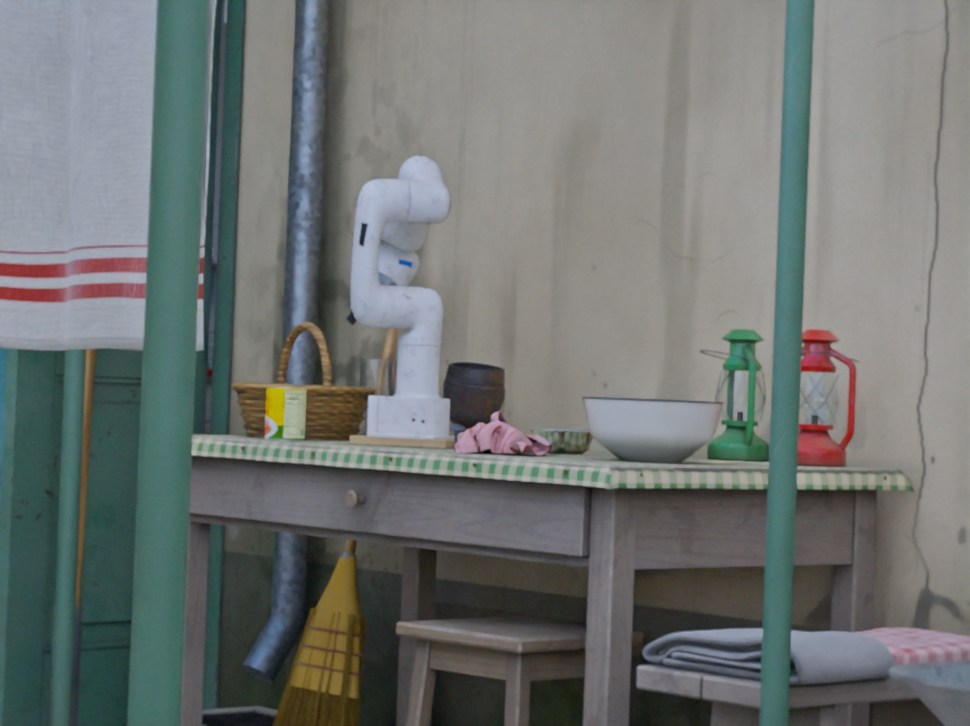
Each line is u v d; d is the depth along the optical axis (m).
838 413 4.502
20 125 2.864
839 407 4.500
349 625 5.239
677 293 4.831
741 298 4.698
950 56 4.335
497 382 4.858
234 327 5.991
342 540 5.627
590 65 5.048
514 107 5.226
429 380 4.617
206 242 6.036
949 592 4.292
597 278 5.008
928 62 4.372
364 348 5.593
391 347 5.387
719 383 4.734
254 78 5.966
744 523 4.136
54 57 2.844
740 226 4.708
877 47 4.464
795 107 3.520
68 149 2.825
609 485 3.864
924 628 4.331
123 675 5.860
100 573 5.804
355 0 5.667
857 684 3.678
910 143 4.396
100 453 5.795
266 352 5.885
